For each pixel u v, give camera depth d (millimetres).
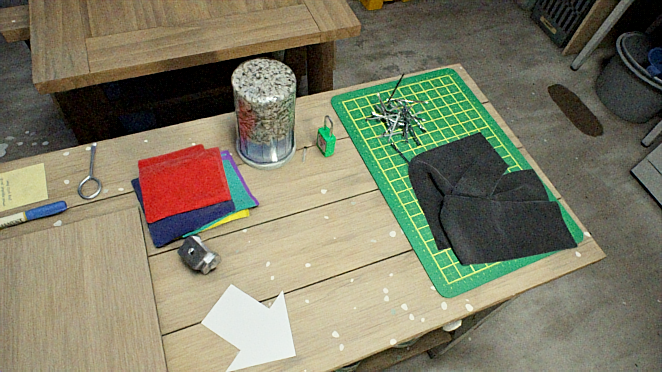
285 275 683
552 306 1552
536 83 2188
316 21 1129
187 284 661
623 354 1481
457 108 912
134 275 651
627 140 2033
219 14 1124
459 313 676
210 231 711
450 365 1409
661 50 1972
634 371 1453
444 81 953
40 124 1769
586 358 1462
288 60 1727
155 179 723
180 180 724
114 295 632
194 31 1065
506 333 1483
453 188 785
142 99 1559
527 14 2503
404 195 782
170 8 1119
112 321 613
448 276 705
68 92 1221
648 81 1901
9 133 1731
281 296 663
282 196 760
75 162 758
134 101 1550
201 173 735
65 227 682
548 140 1985
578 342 1489
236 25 1092
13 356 577
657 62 2008
